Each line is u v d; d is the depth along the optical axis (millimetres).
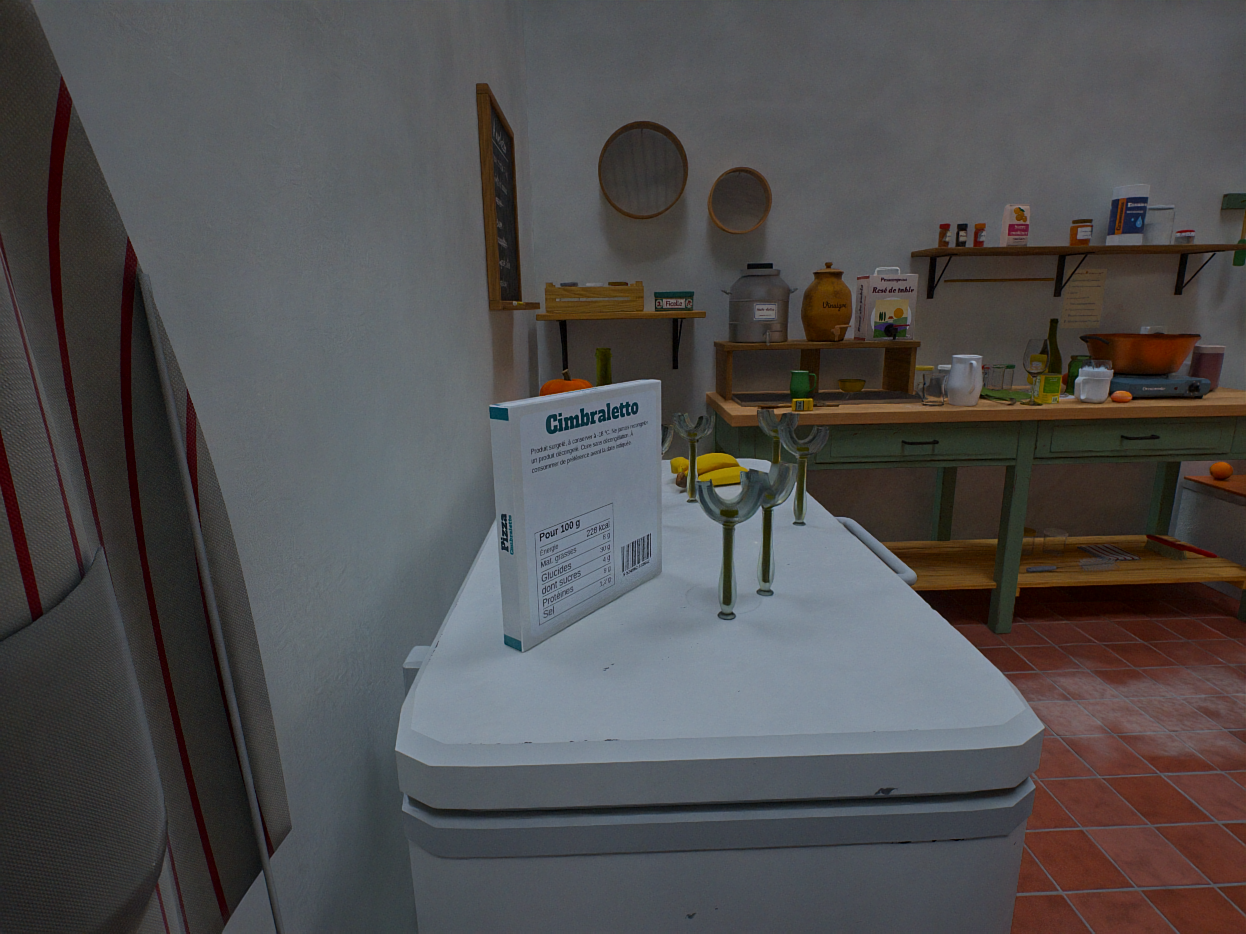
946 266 2570
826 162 2585
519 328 2138
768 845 570
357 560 720
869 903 590
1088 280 2715
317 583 620
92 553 282
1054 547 2775
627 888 579
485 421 1501
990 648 2348
